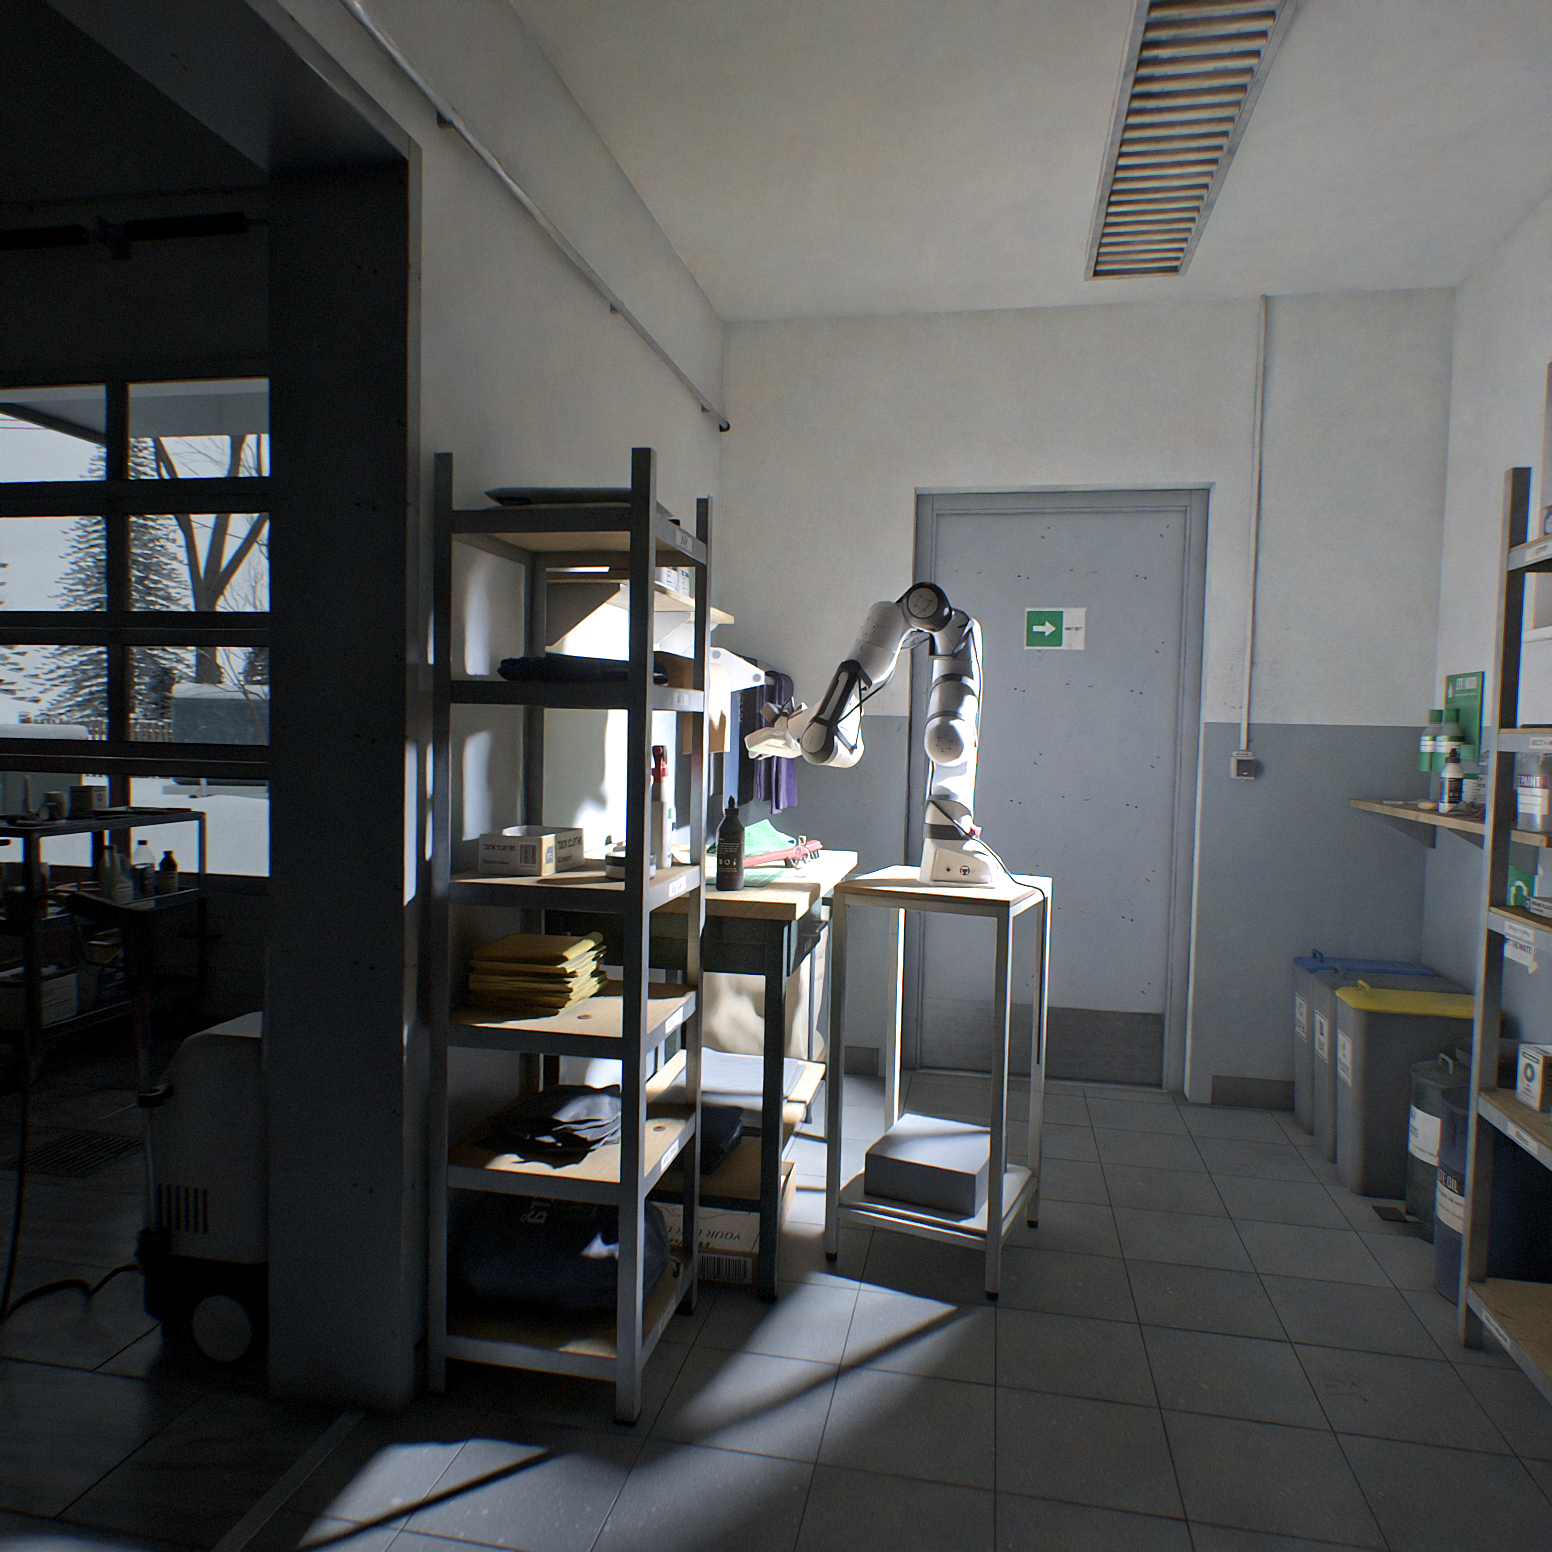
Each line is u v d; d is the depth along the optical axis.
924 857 2.650
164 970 4.510
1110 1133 3.480
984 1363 2.196
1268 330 3.641
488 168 2.171
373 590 1.918
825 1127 3.335
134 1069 3.884
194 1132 2.156
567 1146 2.054
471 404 2.133
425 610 1.988
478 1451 1.897
